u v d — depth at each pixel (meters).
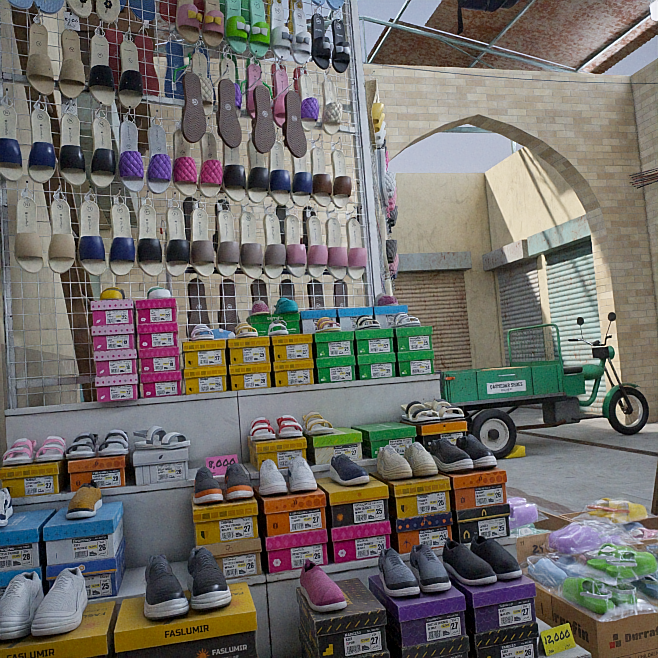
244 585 1.487
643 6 7.345
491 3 2.277
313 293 2.608
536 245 9.801
